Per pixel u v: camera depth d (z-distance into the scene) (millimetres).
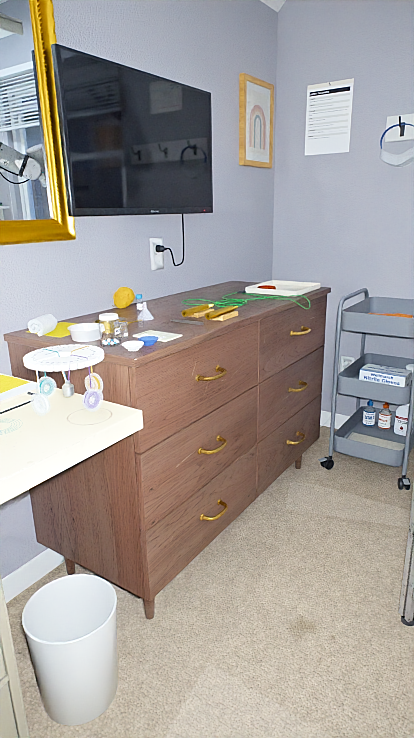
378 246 2305
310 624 1416
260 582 1579
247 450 1659
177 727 1140
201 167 1875
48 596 1228
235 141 2159
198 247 2056
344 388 2098
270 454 1821
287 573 1615
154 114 1622
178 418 1295
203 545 1512
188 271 2025
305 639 1367
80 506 1382
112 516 1311
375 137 2189
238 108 2138
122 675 1271
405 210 2200
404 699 1195
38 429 942
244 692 1220
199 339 1298
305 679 1250
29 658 1324
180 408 1295
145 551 1275
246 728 1135
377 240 2300
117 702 1201
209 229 2101
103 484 1296
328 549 1725
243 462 1649
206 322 1442
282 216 2528
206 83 1930
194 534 1457
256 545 1753
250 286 1976
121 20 1535
